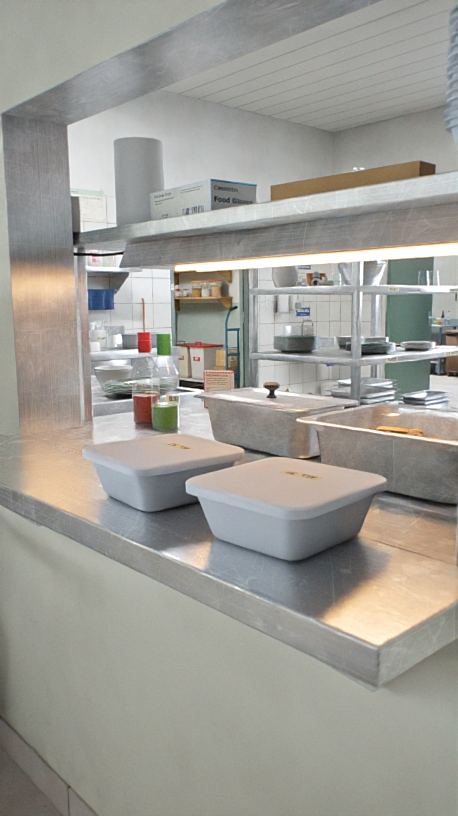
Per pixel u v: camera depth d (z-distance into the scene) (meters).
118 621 1.343
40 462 1.292
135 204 1.584
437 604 0.668
